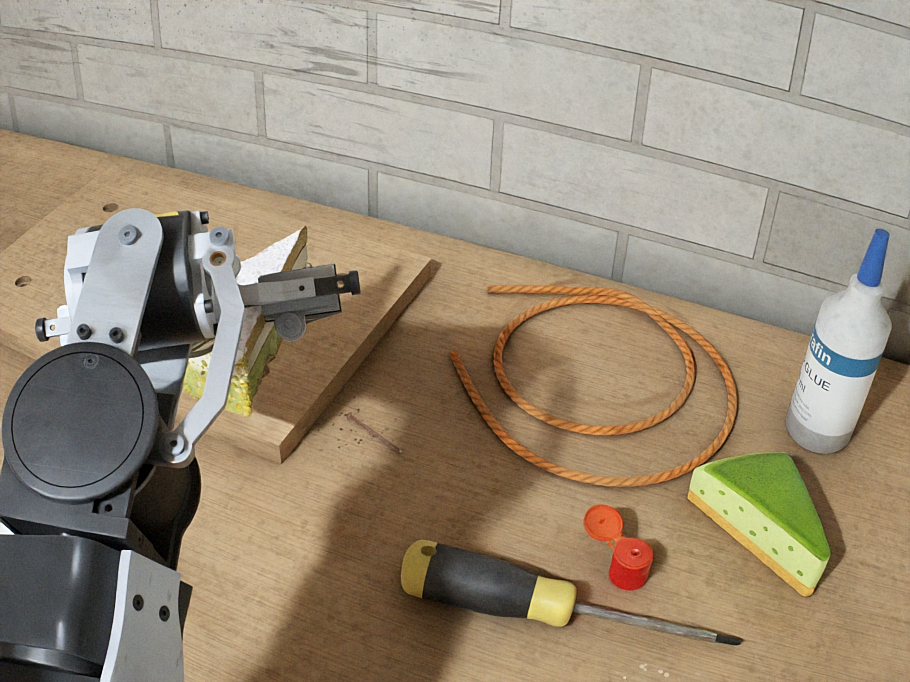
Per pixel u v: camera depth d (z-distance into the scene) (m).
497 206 0.867
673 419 0.719
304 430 0.694
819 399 0.668
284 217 0.866
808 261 0.778
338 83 0.853
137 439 0.352
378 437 0.694
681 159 0.772
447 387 0.738
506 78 0.790
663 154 0.776
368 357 0.760
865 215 0.734
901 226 0.726
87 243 0.398
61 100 0.993
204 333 0.420
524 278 0.841
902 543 0.630
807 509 0.598
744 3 0.677
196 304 0.407
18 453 0.348
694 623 0.584
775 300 0.812
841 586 0.604
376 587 0.601
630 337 0.788
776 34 0.681
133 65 0.927
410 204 0.901
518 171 0.838
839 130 0.703
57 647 0.315
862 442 0.704
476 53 0.787
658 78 0.740
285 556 0.615
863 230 0.742
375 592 0.598
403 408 0.720
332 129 0.885
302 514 0.642
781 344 0.787
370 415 0.713
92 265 0.390
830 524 0.644
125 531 0.340
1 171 0.958
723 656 0.565
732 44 0.700
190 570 0.602
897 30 0.639
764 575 0.612
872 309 0.627
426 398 0.729
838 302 0.640
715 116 0.739
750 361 0.770
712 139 0.752
